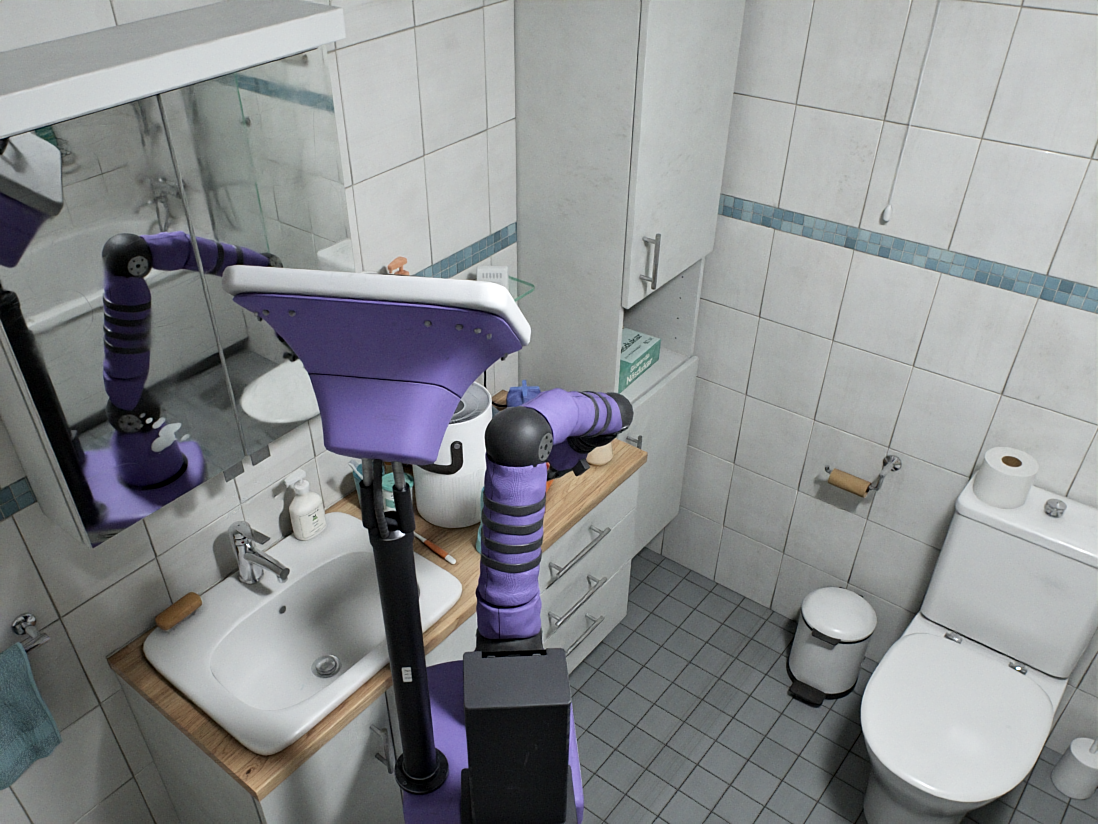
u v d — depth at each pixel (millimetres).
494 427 1325
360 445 1056
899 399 2313
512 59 2021
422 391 1033
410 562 1209
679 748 2574
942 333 2158
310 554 1973
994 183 1929
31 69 1159
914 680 2174
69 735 1798
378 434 1051
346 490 2159
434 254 2073
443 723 1595
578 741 2603
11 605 1584
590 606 2393
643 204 2036
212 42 1248
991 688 2148
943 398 2236
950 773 1979
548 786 1298
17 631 1605
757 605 2989
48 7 1262
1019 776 1976
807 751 2554
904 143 2006
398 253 1982
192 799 1938
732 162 2291
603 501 2201
